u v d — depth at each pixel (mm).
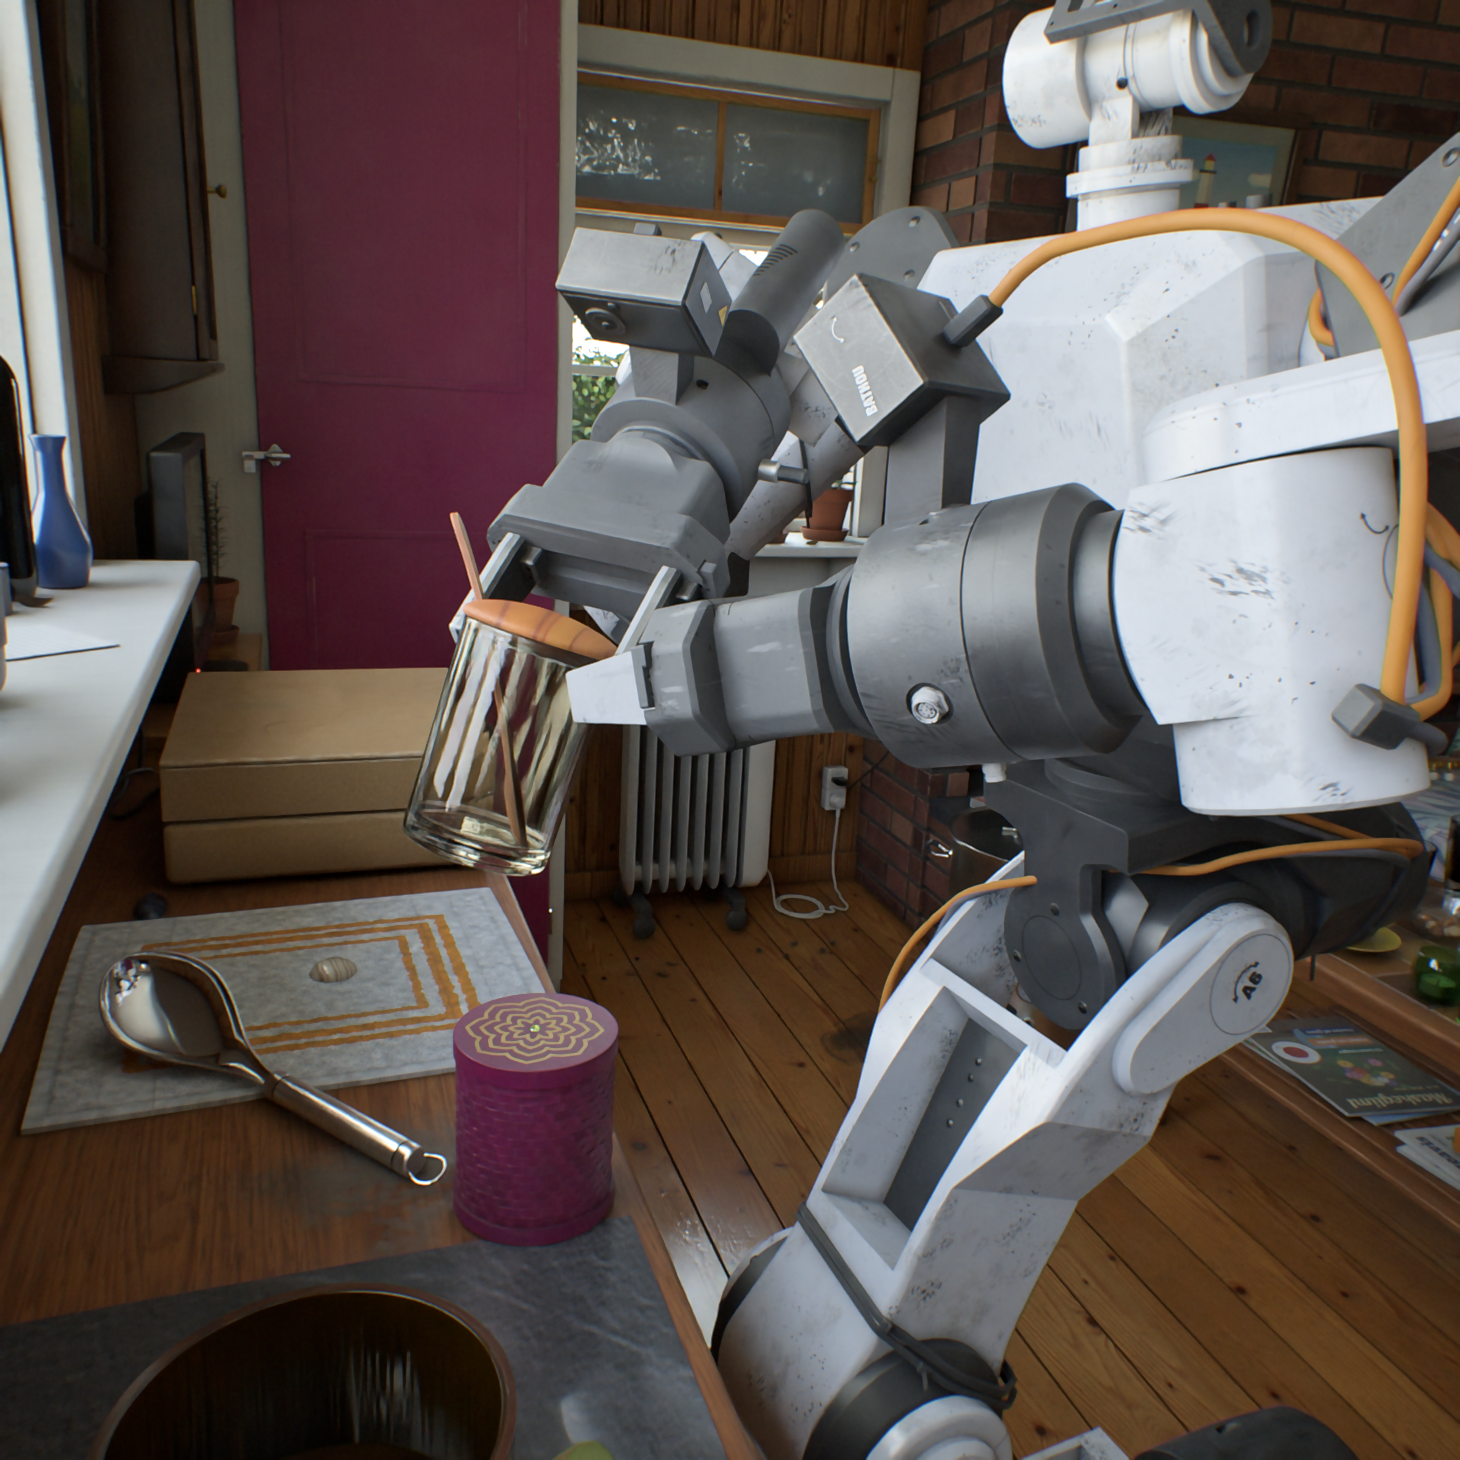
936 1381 735
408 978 955
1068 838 758
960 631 385
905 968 2722
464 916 1069
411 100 1999
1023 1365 1621
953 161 2633
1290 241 330
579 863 2989
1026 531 380
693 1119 2119
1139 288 585
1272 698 344
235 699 1281
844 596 431
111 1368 581
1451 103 2786
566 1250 669
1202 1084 2319
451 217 2060
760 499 897
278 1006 904
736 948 2778
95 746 715
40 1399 563
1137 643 364
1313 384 333
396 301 2067
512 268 2109
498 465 2185
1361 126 2725
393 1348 525
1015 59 671
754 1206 1902
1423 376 320
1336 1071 1991
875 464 2934
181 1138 753
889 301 408
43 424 1274
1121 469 603
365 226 2024
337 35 1945
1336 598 339
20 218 1224
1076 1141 741
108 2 1582
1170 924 747
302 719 1219
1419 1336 1721
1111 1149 759
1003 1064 803
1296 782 342
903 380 399
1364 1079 1971
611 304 567
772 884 2982
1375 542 342
